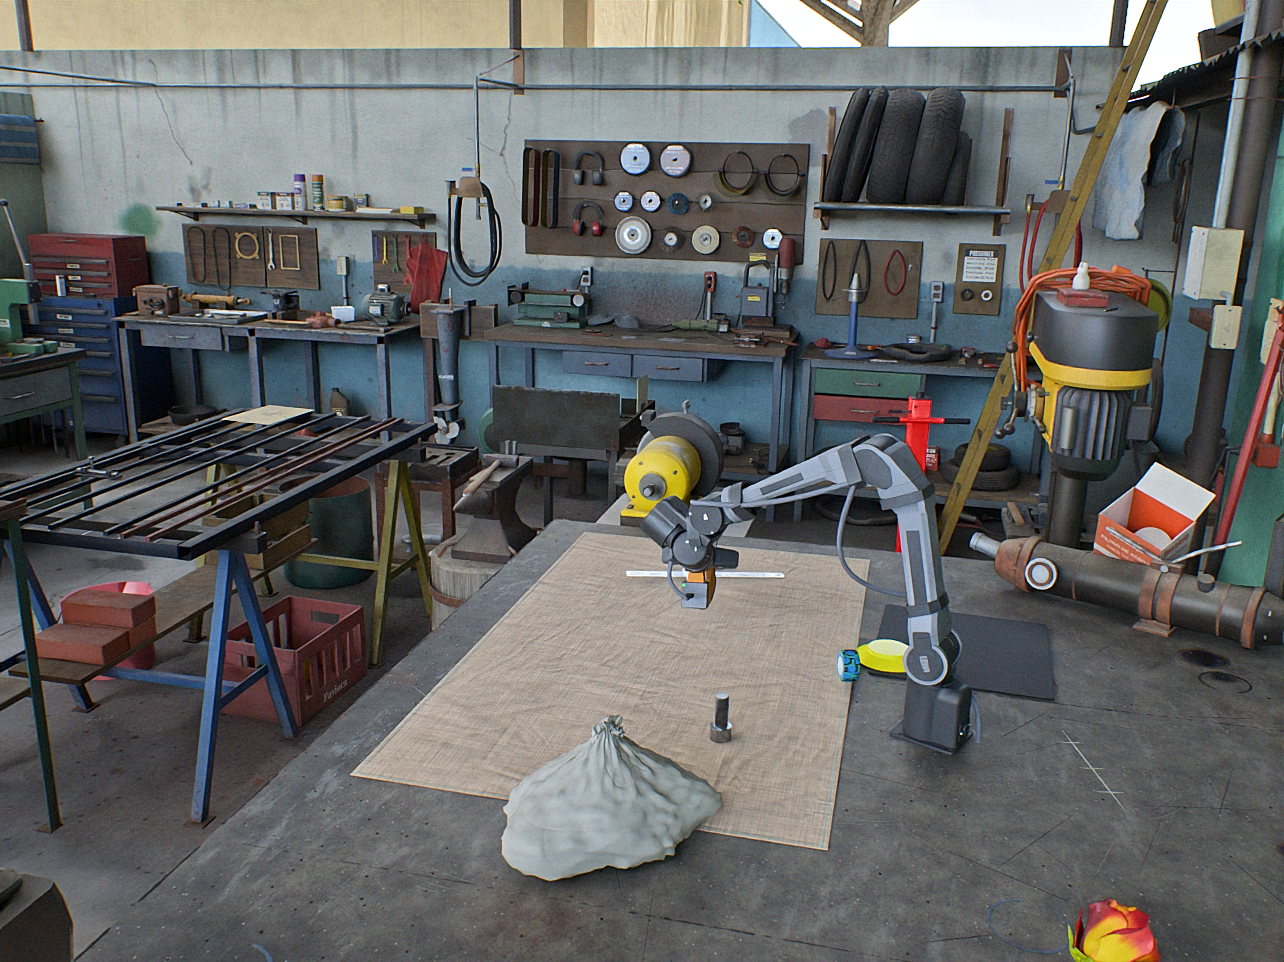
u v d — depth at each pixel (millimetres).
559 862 1205
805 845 1309
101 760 3284
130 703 3633
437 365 6576
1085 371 2657
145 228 6812
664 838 1252
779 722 1602
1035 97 5443
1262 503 2826
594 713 1617
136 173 6731
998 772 1482
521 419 4025
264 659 3242
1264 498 2814
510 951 1123
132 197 6779
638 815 1233
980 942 1151
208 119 6527
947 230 5698
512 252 6287
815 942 1146
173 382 7045
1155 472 2078
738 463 5743
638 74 5870
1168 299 4376
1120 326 2606
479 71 6069
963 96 5520
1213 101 4136
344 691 3733
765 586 2131
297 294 6678
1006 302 5719
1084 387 2676
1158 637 1935
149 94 6577
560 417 3987
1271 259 2922
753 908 1197
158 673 3193
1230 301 2767
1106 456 2730
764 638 1891
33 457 6606
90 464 3534
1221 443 4852
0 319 4902
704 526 1661
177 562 4923
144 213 6787
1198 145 5327
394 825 1334
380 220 6429
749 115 5788
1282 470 2699
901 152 5090
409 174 6316
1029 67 5416
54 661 3209
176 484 6116
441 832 1322
